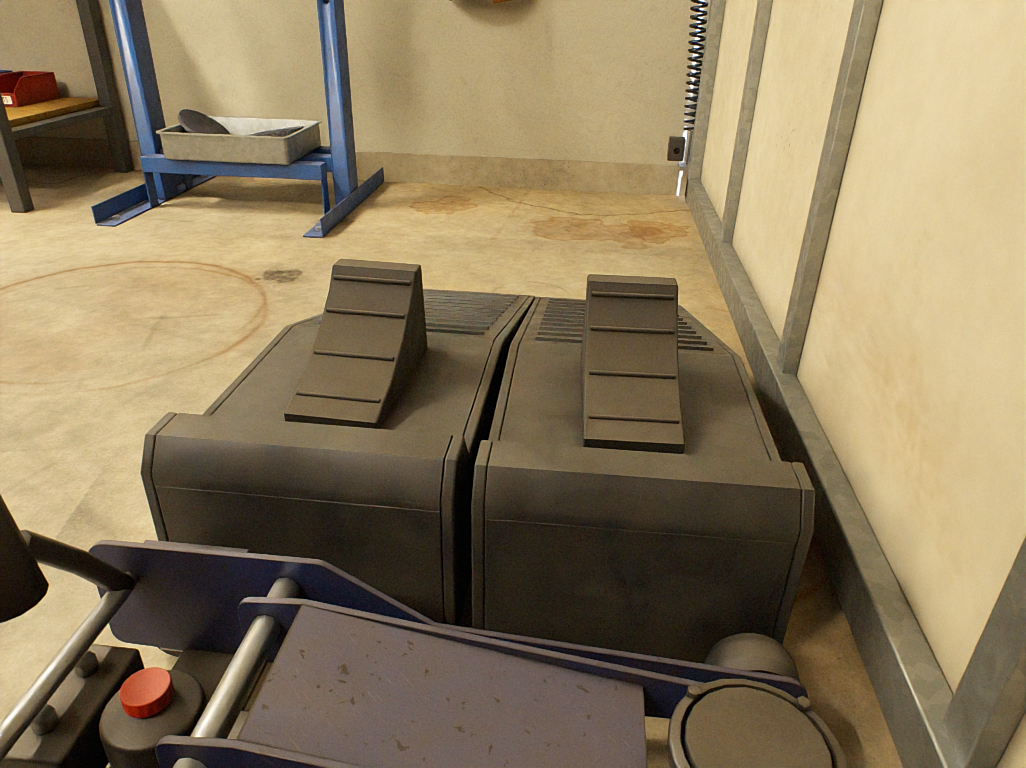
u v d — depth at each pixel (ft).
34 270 5.242
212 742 1.477
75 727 1.705
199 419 2.296
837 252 3.009
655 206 7.111
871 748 2.081
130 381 3.852
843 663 2.341
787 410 3.177
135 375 3.911
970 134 2.016
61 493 3.016
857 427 2.667
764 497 2.051
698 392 2.756
